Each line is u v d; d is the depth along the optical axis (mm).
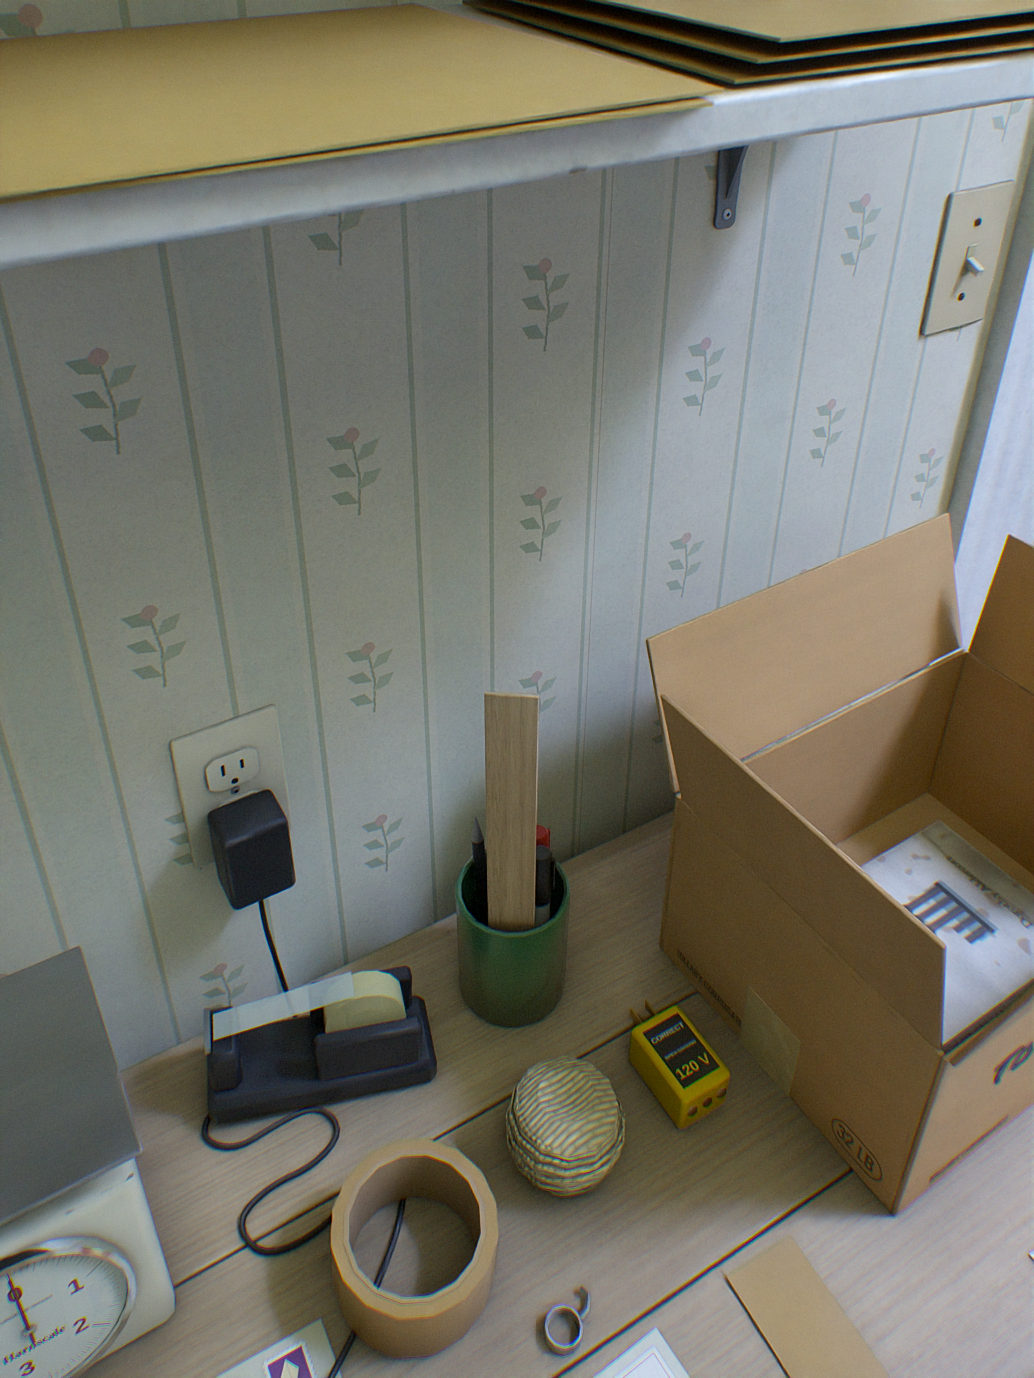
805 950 702
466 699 825
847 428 907
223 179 321
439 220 636
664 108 373
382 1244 687
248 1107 737
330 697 757
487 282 671
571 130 372
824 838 611
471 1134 744
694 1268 676
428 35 476
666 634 765
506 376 710
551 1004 813
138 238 317
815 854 627
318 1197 710
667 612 897
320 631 727
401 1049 749
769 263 781
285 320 616
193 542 650
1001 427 983
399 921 902
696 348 782
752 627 803
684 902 813
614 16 475
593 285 712
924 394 939
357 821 825
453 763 850
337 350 641
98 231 310
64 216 304
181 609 666
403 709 797
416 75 406
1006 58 461
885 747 915
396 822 847
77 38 471
